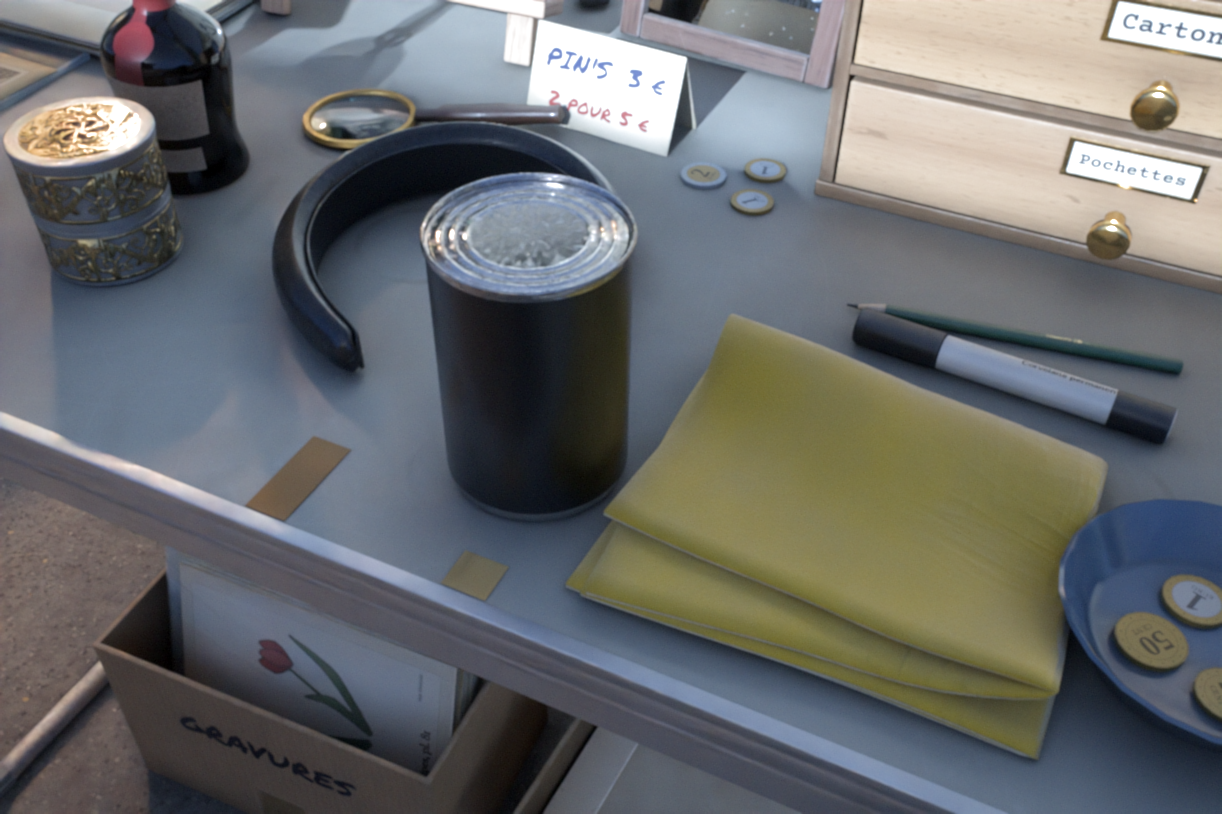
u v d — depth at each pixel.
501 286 0.398
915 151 0.610
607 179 0.662
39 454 0.508
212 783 1.146
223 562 0.493
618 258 0.411
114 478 0.490
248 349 0.547
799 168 0.673
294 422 0.511
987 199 0.609
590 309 0.406
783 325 0.565
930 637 0.408
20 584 1.365
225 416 0.513
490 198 0.438
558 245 0.416
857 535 0.444
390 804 1.014
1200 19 0.517
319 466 0.490
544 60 0.698
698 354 0.548
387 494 0.479
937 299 0.582
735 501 0.458
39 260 0.597
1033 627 0.418
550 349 0.409
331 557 0.454
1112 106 0.555
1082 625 0.420
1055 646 0.411
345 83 0.742
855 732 0.400
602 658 0.421
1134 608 0.436
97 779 1.183
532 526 0.467
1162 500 0.451
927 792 0.384
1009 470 0.459
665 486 0.463
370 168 0.609
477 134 0.624
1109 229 0.566
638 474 0.468
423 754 1.058
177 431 0.506
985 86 0.575
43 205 0.552
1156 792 0.385
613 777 1.053
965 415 0.474
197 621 1.106
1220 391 0.533
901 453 0.461
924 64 0.581
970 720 0.397
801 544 0.441
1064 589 0.418
